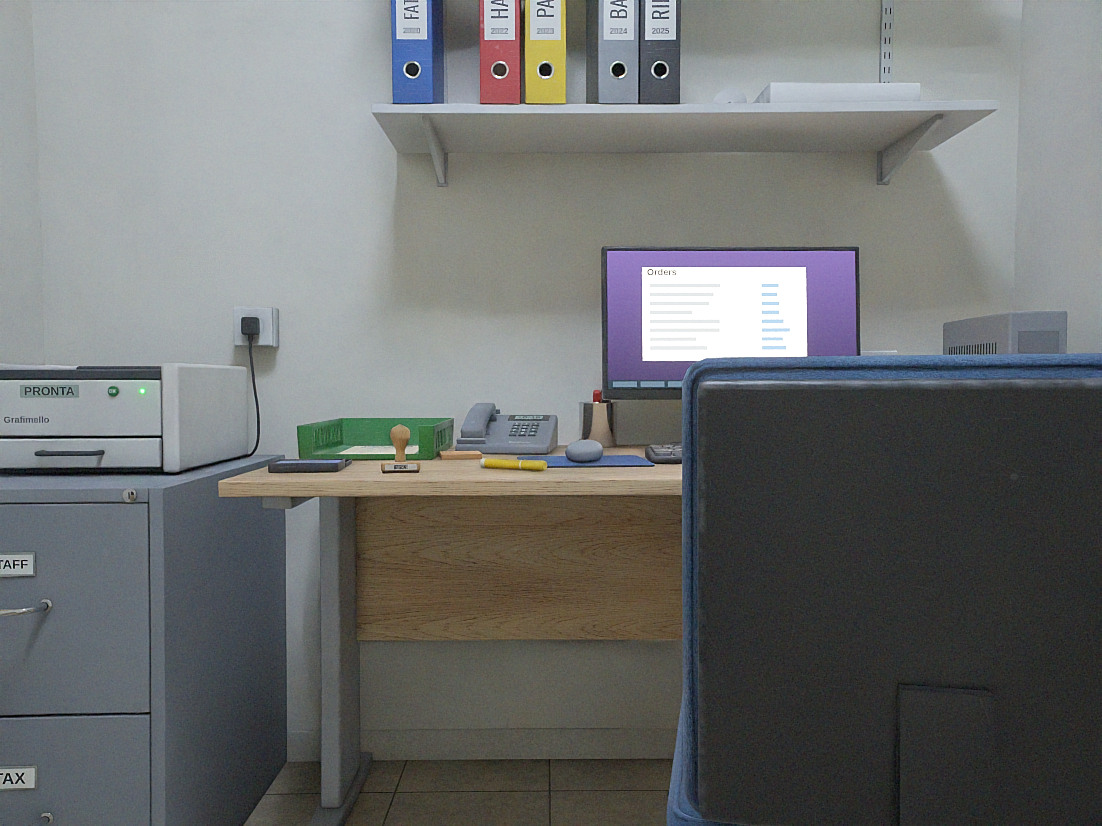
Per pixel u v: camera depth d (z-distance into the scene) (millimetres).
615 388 1763
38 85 1941
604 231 1960
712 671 756
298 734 1988
